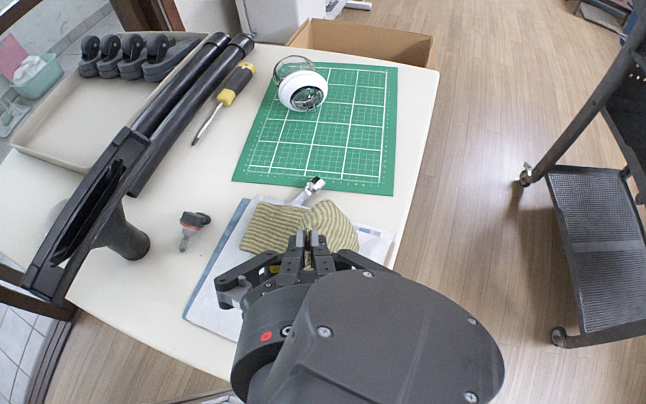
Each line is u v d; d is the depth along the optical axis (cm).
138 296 38.2
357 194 44.4
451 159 121.5
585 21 187.7
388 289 9.8
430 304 9.7
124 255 38.8
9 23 47.7
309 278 22.1
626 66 54.5
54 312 86.4
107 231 33.3
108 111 56.1
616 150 121.6
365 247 40.0
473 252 102.3
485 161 120.5
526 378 80.2
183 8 100.8
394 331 7.8
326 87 48.6
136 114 51.0
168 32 64.5
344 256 24.8
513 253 101.1
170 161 49.0
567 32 174.9
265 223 40.7
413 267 101.1
